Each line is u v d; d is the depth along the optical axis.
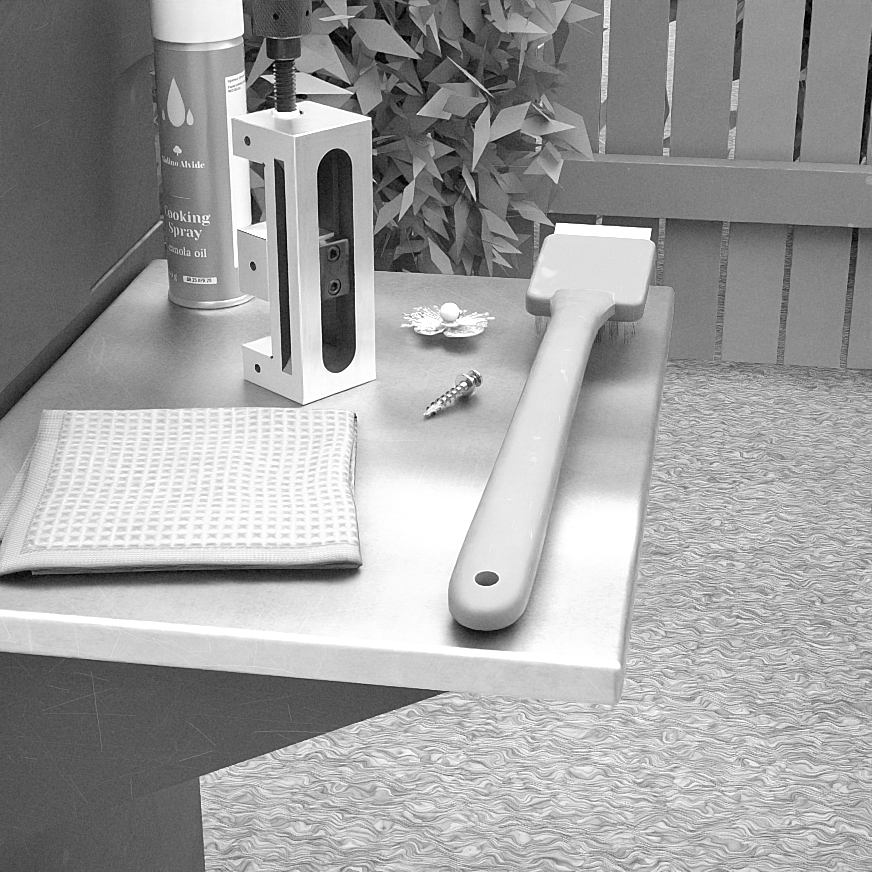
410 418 0.912
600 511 0.817
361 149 0.902
